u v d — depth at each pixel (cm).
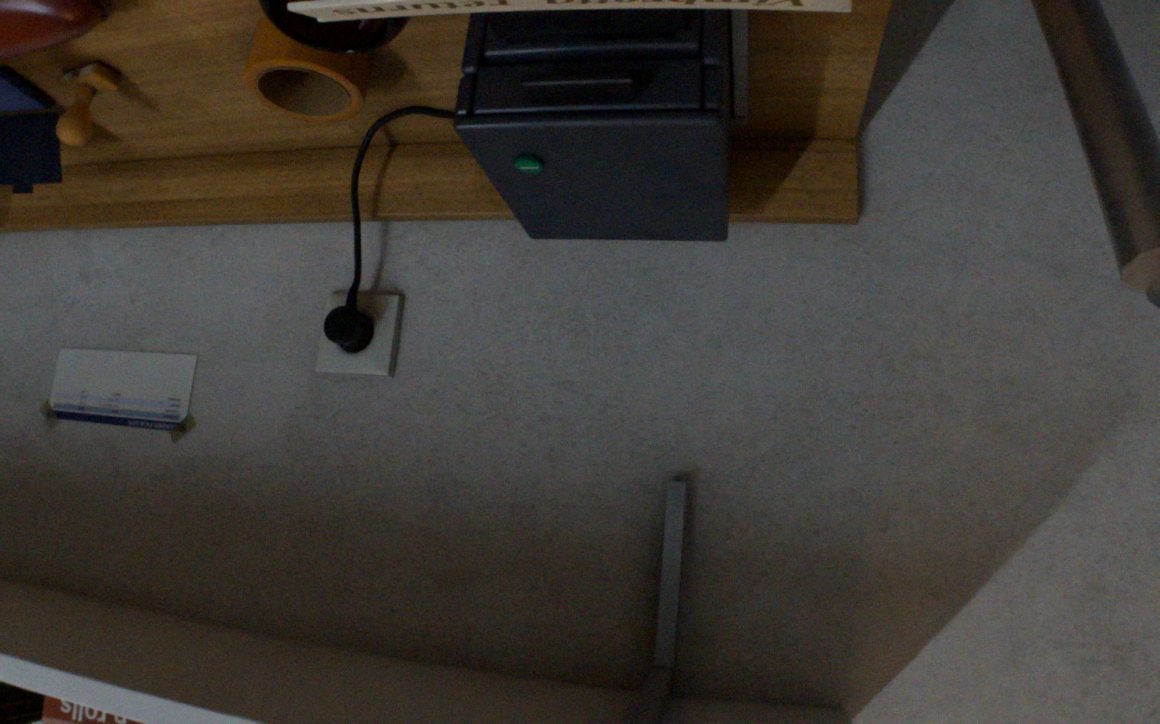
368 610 69.2
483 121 47.8
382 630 68.5
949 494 62.2
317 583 70.7
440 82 65.9
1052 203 66.0
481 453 70.7
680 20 45.4
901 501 62.8
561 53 48.2
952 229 67.3
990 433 62.6
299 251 79.6
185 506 75.3
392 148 78.0
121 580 74.8
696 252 71.3
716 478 66.2
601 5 27.5
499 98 48.0
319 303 77.6
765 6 26.7
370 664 62.8
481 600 67.5
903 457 63.6
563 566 66.9
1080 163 66.3
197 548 73.9
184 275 81.9
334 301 76.1
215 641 63.0
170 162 83.8
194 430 77.1
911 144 69.9
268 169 80.6
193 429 77.2
